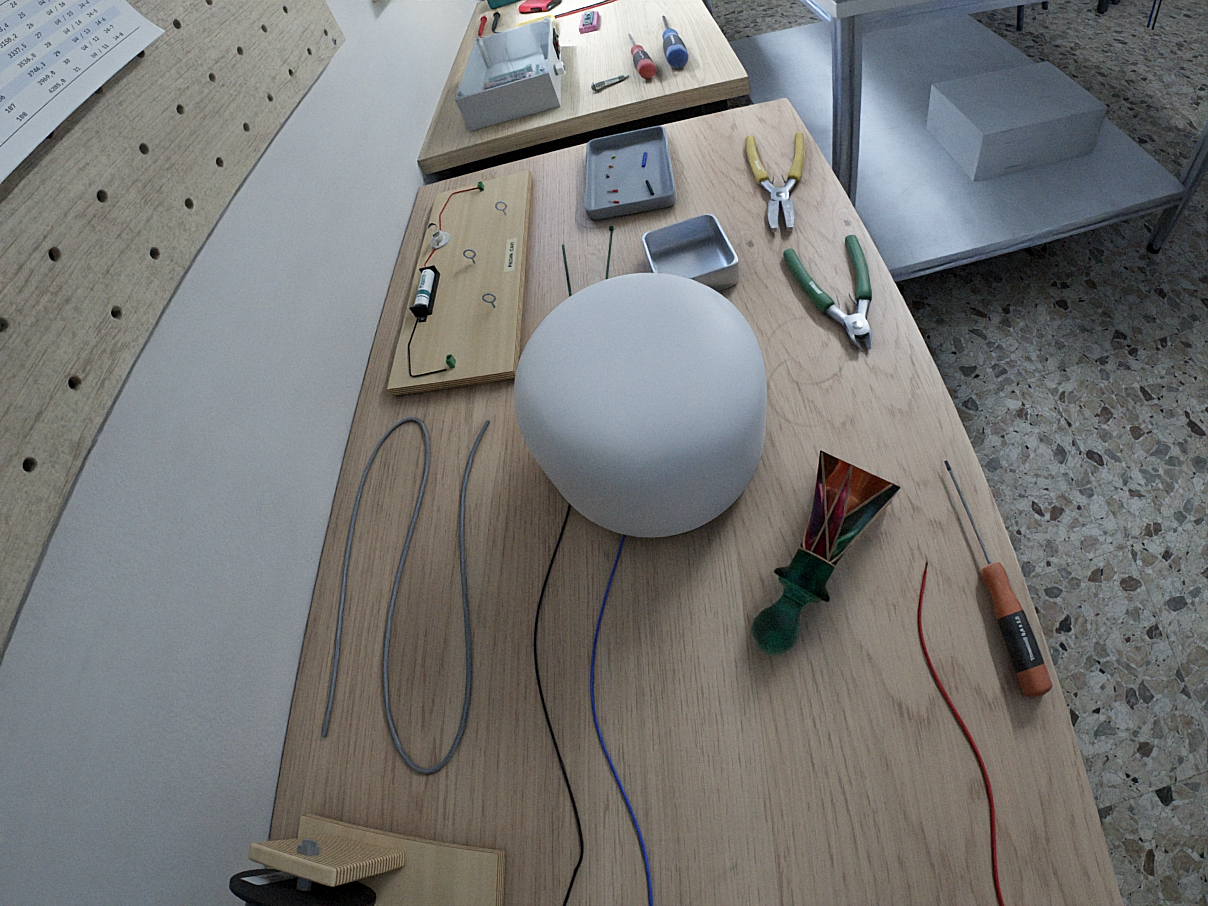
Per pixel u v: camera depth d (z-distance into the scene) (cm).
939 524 29.5
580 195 64.9
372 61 71.0
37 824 14.5
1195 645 52.7
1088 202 96.3
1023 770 18.3
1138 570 65.0
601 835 23.0
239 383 38.6
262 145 43.1
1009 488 85.4
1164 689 51.2
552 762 26.7
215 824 23.0
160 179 32.0
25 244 22.2
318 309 50.6
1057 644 64.1
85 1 26.8
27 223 22.4
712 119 67.8
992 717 20.8
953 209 108.8
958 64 143.7
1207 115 121.7
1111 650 59.2
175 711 24.4
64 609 20.8
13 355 20.5
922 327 116.3
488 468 43.4
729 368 29.2
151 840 19.0
